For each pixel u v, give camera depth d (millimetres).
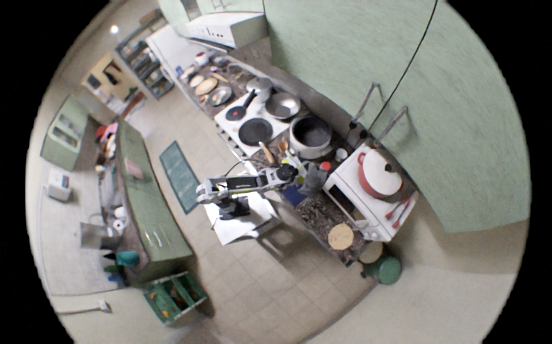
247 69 1334
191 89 1369
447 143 211
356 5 132
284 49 425
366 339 844
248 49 1017
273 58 511
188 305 1326
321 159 1049
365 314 1187
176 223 1942
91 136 1241
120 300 704
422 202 745
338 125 1016
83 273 446
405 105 264
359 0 114
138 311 811
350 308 1473
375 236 708
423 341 367
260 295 1656
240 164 2052
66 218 474
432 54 106
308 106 1127
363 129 803
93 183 1106
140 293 1012
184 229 1913
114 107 3228
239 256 1786
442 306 473
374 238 706
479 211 169
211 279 1737
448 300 458
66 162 557
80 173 872
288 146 1090
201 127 2274
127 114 2817
